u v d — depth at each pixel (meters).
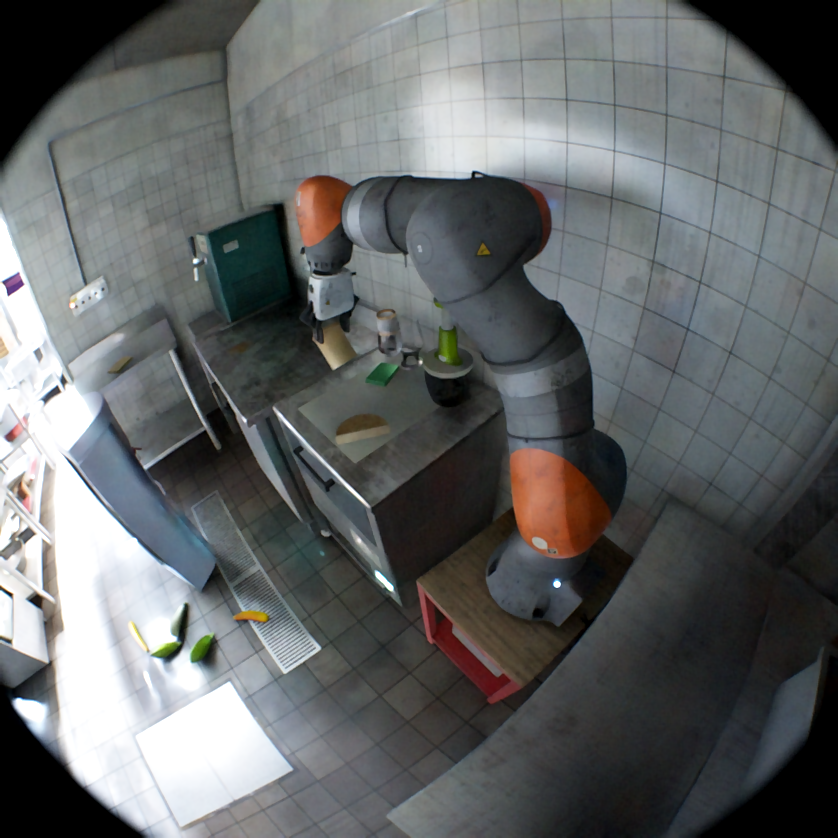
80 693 0.804
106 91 0.714
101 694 0.847
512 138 0.589
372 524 0.877
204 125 1.279
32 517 1.313
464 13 0.403
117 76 0.700
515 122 0.556
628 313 0.643
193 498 1.802
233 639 1.234
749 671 0.356
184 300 1.851
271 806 0.676
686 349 0.576
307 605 1.383
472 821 0.282
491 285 0.371
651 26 0.227
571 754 0.352
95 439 0.829
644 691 0.406
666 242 0.498
